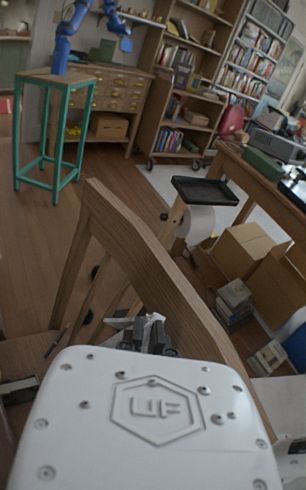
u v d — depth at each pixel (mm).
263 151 1220
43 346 628
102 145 2558
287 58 2833
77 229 494
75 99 1770
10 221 1478
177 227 796
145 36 1936
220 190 761
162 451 68
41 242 1445
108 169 2238
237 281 1488
